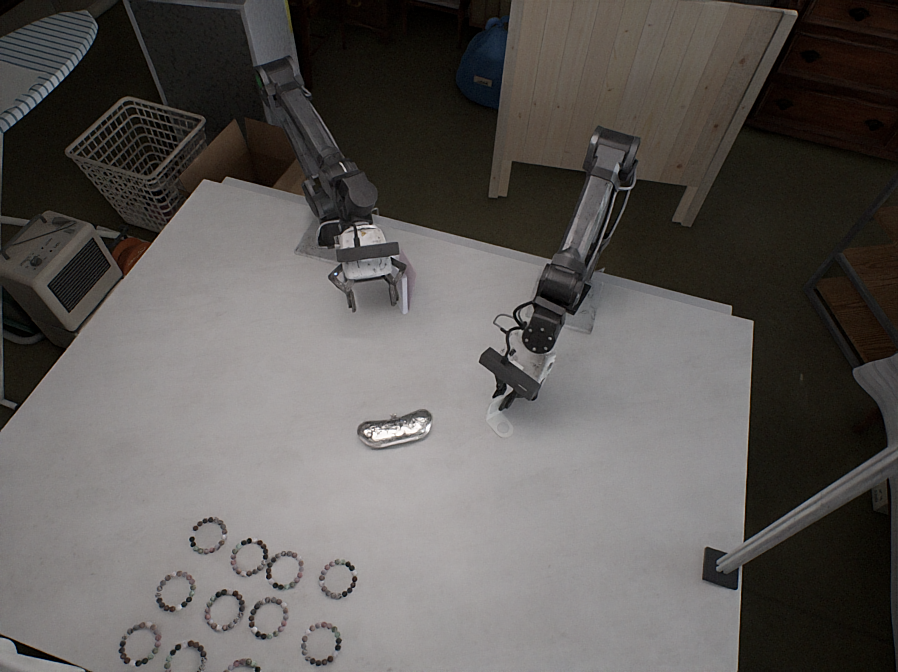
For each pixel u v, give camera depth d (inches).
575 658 40.85
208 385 51.70
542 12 87.39
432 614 42.15
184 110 107.14
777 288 106.18
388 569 43.73
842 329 101.59
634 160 46.75
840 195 119.79
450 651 40.90
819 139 125.89
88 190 115.34
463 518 45.92
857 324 99.09
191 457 48.08
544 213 114.97
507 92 98.42
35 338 95.41
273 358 53.35
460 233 111.57
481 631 41.63
